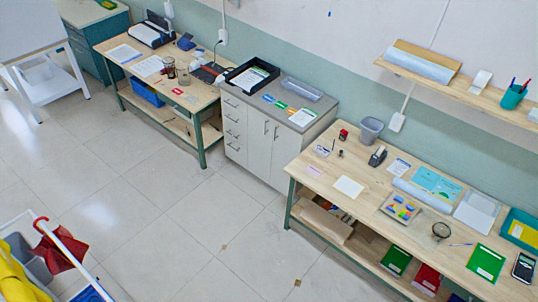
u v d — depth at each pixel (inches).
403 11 77.88
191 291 101.10
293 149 101.70
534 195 81.98
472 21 70.30
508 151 80.09
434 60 75.48
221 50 126.58
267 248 110.31
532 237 80.75
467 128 83.34
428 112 87.55
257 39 111.75
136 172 129.28
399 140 97.91
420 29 77.67
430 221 83.33
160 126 145.57
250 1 104.94
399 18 79.30
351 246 100.96
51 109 150.93
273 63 113.01
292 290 101.90
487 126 80.01
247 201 121.79
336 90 102.39
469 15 70.06
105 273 104.09
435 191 89.14
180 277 103.72
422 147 94.37
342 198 87.05
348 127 104.02
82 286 101.43
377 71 90.35
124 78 166.38
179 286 101.98
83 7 148.16
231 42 120.64
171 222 115.75
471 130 82.98
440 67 75.20
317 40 97.02
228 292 101.12
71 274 103.67
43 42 128.97
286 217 109.76
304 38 99.52
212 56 127.06
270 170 116.51
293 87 106.20
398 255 98.33
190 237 112.28
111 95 157.94
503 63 70.92
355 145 99.19
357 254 99.39
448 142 88.60
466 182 91.65
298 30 99.34
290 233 113.96
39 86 146.27
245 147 118.64
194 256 108.08
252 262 107.17
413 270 96.71
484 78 71.29
